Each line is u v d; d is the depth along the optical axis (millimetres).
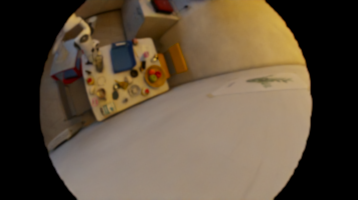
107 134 315
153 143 172
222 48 901
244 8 438
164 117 298
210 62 1092
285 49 337
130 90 861
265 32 444
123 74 831
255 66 715
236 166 71
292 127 55
